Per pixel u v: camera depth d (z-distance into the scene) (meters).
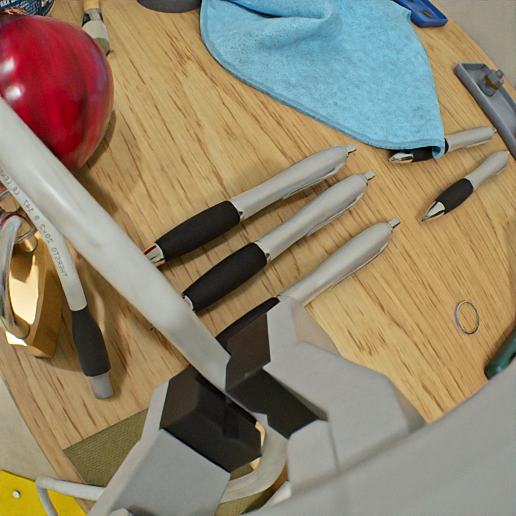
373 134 0.229
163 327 0.058
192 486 0.064
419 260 0.211
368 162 0.224
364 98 0.241
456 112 0.278
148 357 0.152
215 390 0.074
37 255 0.118
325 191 0.195
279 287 0.180
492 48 0.360
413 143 0.218
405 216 0.219
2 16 0.107
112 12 0.211
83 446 0.129
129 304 0.157
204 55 0.217
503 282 0.229
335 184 0.199
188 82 0.206
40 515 0.689
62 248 0.109
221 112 0.205
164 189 0.180
